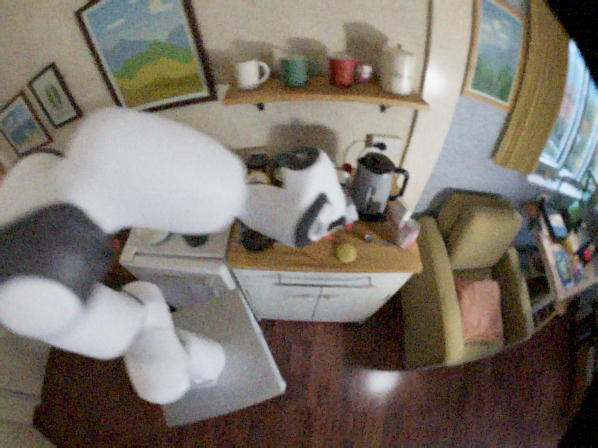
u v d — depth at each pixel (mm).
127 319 302
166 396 325
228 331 725
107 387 1361
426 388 990
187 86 792
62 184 143
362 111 767
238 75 637
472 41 341
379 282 827
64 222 126
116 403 1284
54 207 120
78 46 616
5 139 1040
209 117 913
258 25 574
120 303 304
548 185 529
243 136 973
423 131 729
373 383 1127
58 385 1371
